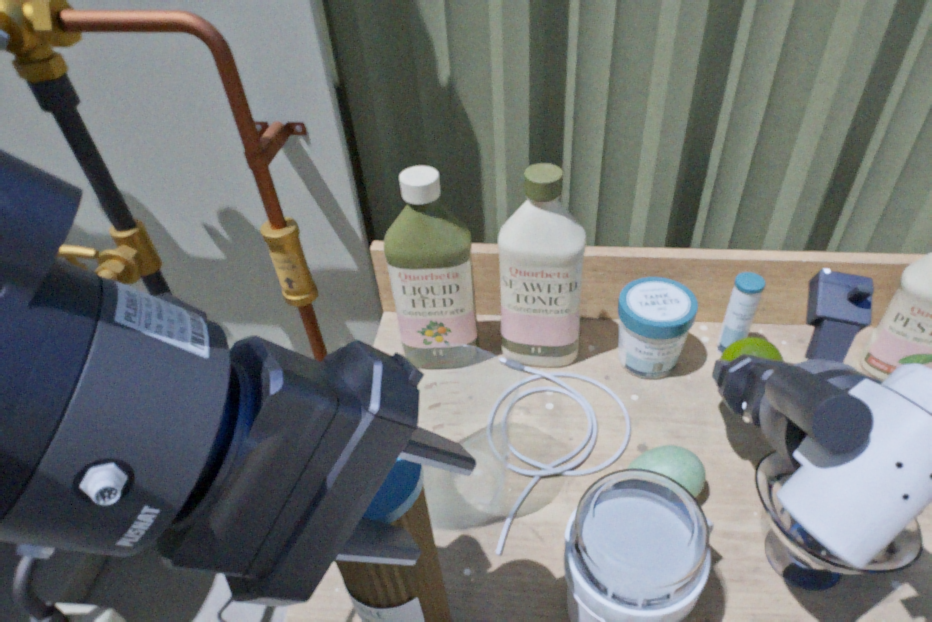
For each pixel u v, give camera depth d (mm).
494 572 569
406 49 738
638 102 763
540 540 590
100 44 673
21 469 167
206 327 218
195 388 198
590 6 692
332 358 278
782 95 745
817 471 391
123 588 1469
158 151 759
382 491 338
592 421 691
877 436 372
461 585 560
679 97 731
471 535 595
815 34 697
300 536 250
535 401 713
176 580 1480
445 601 471
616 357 761
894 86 729
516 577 565
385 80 762
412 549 315
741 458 652
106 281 201
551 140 805
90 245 868
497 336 791
